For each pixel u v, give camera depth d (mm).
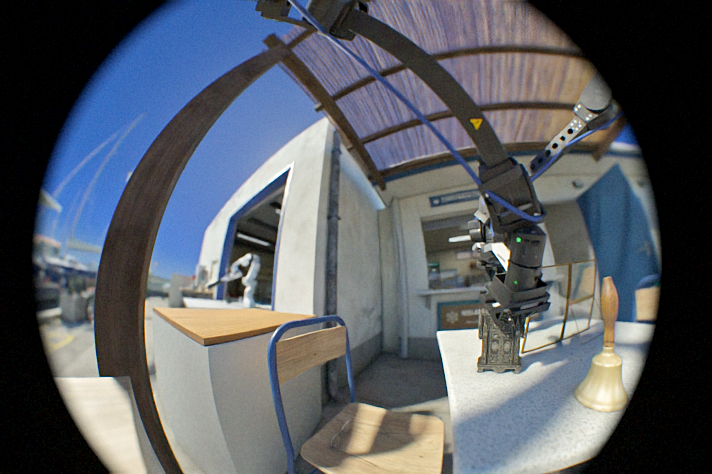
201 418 228
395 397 1038
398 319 2081
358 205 2028
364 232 2091
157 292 5762
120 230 101
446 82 95
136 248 130
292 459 222
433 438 259
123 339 86
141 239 139
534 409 63
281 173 1832
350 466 204
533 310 143
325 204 1358
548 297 127
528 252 133
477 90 613
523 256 140
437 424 313
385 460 215
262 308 1868
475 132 120
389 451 245
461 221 2063
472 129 120
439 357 1658
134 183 113
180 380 274
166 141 150
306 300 1123
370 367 1703
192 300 1666
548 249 1082
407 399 984
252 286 1906
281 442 395
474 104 96
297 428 529
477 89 605
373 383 1314
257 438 301
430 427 308
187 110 167
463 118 117
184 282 4096
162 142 143
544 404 59
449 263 4828
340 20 66
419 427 321
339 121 1027
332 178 1451
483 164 160
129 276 116
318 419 760
